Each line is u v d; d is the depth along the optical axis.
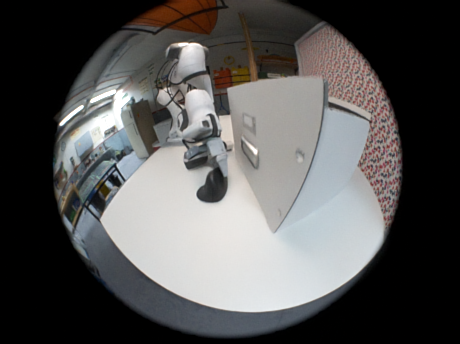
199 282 0.128
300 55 0.545
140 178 0.444
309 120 0.074
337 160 0.104
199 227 0.245
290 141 0.110
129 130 2.189
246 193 0.317
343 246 0.101
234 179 0.371
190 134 0.272
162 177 0.429
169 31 0.636
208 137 0.296
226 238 0.216
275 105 0.116
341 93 0.301
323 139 0.073
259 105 0.154
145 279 0.450
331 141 0.078
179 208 0.297
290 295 0.069
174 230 0.238
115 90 1.854
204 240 0.215
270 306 0.059
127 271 0.428
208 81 0.352
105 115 2.245
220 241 0.211
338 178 0.148
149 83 1.973
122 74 1.271
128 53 0.600
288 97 0.088
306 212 0.188
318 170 0.099
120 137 3.369
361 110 0.110
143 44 0.649
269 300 0.075
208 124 0.281
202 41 1.274
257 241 0.200
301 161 0.098
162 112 2.543
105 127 2.411
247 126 0.231
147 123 2.447
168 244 0.203
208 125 0.280
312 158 0.083
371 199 0.129
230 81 1.805
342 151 0.096
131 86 1.959
